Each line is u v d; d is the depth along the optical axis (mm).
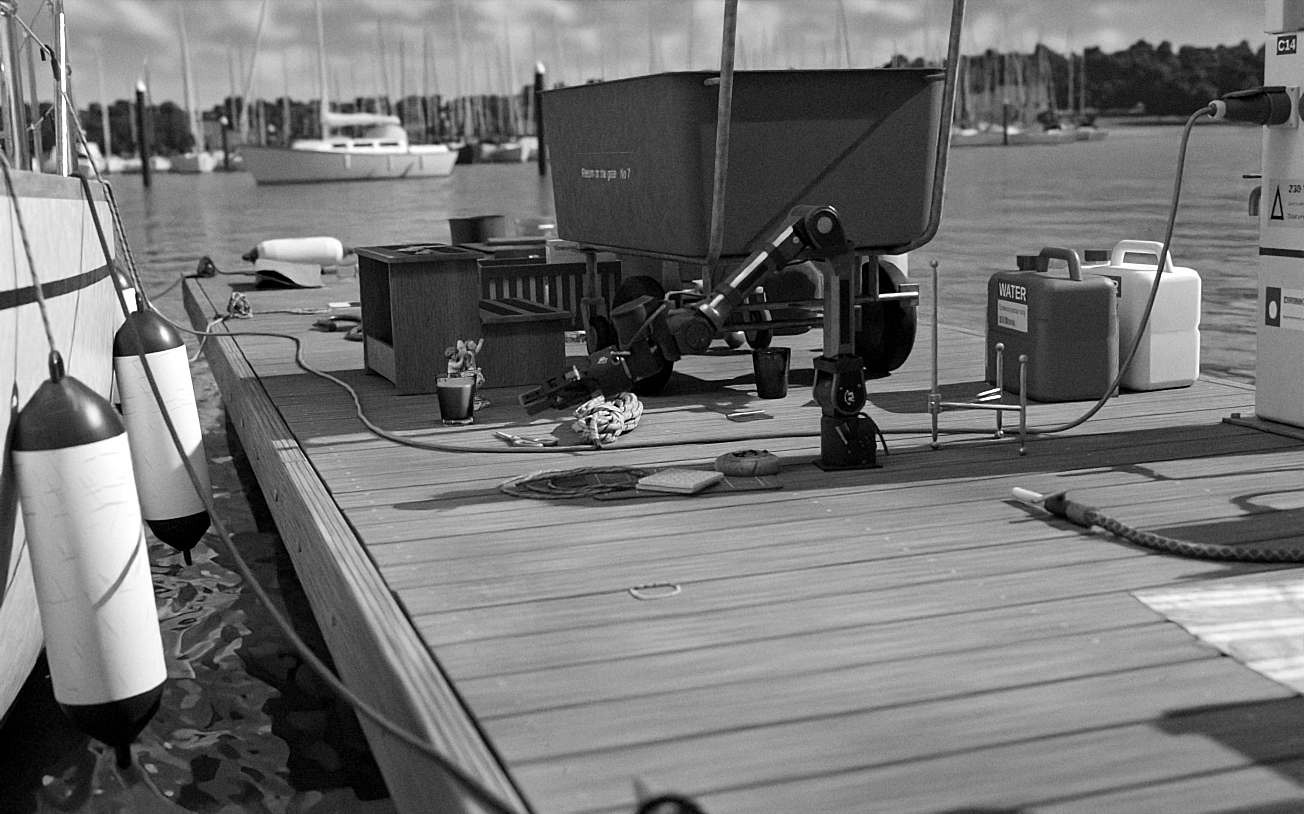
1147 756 1393
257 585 1958
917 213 3417
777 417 3176
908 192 3399
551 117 3946
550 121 3958
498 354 3679
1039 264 3358
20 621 2450
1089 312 3211
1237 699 1524
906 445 2841
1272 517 2231
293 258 7758
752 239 3287
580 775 1390
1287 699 1521
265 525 5991
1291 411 2838
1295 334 2812
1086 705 1521
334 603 2184
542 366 3720
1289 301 2819
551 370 3729
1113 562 2025
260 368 4166
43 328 2286
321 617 2379
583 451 2879
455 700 1594
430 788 1493
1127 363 2829
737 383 3640
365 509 2464
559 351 3729
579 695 1595
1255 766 1365
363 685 1938
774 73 3233
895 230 3406
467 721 1532
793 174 3292
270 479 3156
